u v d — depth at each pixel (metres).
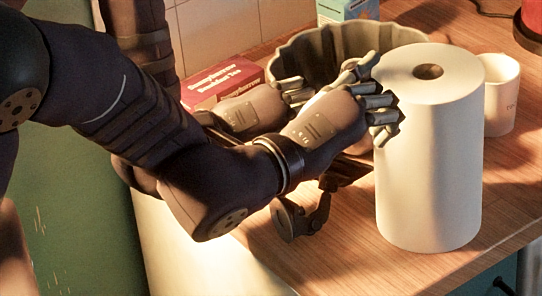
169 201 1.151
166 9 1.805
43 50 0.848
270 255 1.564
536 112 1.765
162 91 1.078
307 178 1.215
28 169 1.797
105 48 0.938
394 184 1.488
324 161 1.213
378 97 1.266
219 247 1.698
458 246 1.533
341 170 1.553
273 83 1.538
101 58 0.923
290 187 1.195
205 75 1.785
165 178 1.148
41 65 0.841
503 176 1.648
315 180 1.632
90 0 1.721
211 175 1.135
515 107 1.715
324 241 1.568
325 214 1.572
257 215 1.624
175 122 1.094
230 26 1.897
